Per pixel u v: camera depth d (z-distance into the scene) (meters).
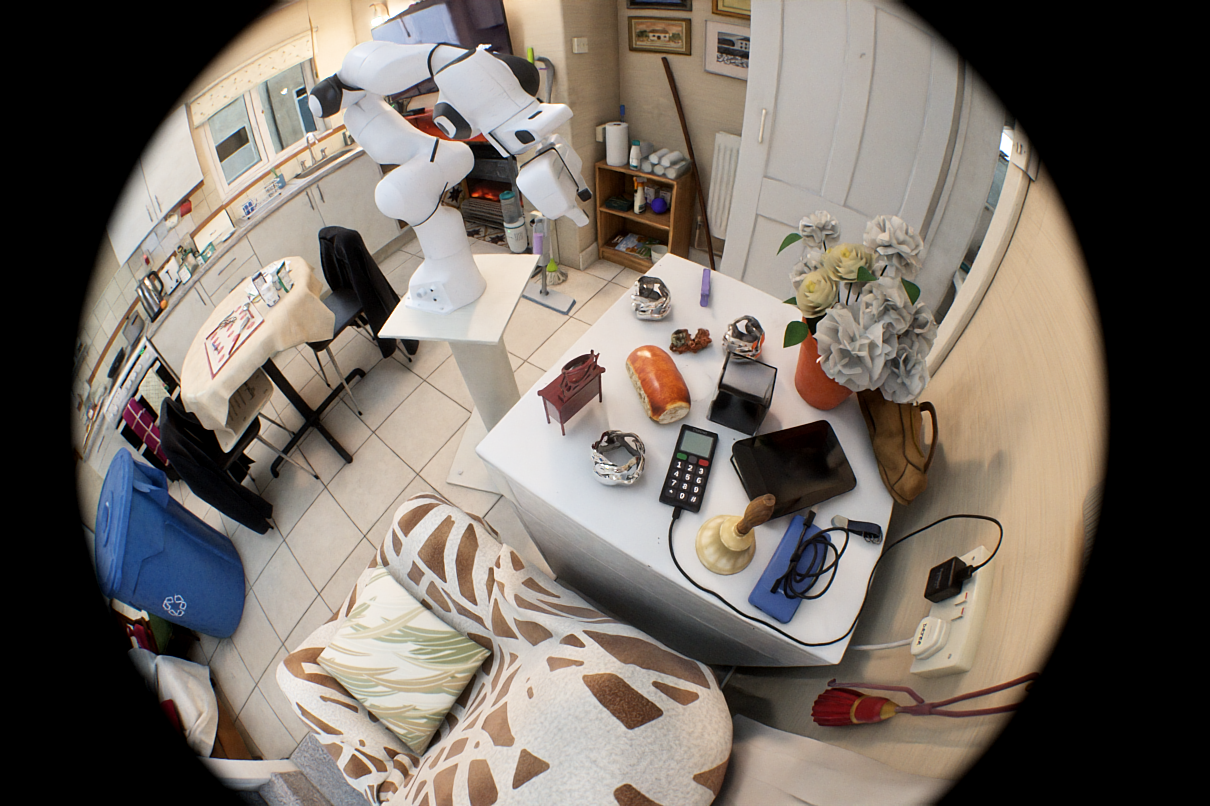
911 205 0.923
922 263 1.091
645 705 0.356
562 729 0.339
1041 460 0.190
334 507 1.429
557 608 0.680
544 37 1.082
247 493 1.165
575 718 0.349
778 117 0.980
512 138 0.402
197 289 1.222
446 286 0.847
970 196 0.699
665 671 0.423
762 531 0.476
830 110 0.841
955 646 0.196
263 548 1.294
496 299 0.912
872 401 0.528
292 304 1.031
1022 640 0.107
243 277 1.507
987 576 0.219
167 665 0.493
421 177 0.610
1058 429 0.163
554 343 1.880
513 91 0.363
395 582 0.806
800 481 0.482
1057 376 0.175
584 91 1.378
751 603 0.417
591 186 1.862
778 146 1.080
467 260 0.845
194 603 0.781
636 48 1.264
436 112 0.401
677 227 1.843
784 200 1.245
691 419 0.579
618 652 0.454
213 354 0.923
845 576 0.425
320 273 2.025
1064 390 0.157
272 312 1.002
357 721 0.562
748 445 0.518
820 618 0.399
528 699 0.427
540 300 2.034
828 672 0.483
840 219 1.171
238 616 1.051
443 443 1.594
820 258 0.486
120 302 0.803
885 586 0.486
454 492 1.469
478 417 1.644
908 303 0.359
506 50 1.130
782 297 1.628
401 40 1.181
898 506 0.595
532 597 0.691
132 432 0.956
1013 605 0.152
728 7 0.840
